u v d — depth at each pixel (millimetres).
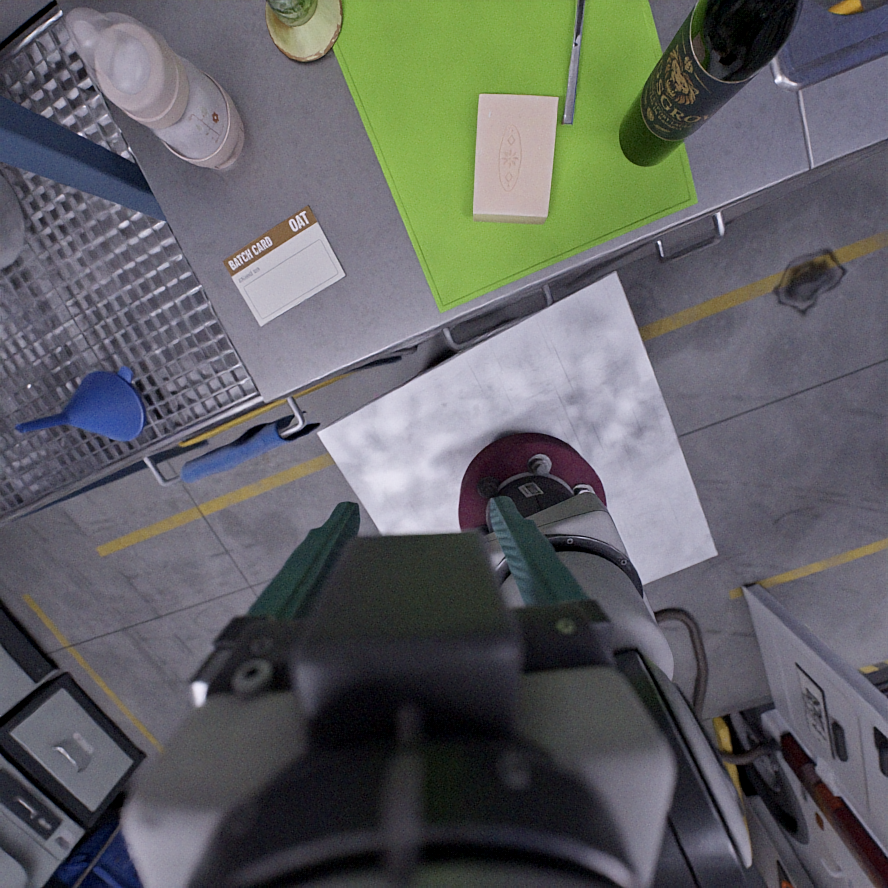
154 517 1443
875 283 1073
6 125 232
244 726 53
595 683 61
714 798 112
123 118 297
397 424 407
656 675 145
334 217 315
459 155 295
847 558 1363
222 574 1511
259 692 59
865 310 1098
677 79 202
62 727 1643
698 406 1215
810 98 271
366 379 1238
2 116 231
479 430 405
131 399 510
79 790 1607
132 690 1762
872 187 997
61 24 389
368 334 343
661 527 431
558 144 290
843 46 258
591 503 241
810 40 258
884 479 1261
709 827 105
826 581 1398
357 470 426
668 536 434
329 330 344
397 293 331
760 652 1516
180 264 500
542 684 61
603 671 64
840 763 1188
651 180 294
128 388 509
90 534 1485
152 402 563
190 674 1702
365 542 72
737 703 1610
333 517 163
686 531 431
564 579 111
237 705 57
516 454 364
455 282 325
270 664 66
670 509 423
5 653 1553
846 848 1257
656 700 131
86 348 503
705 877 104
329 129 295
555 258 316
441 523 442
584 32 266
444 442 411
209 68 284
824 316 1111
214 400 517
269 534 1440
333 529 149
